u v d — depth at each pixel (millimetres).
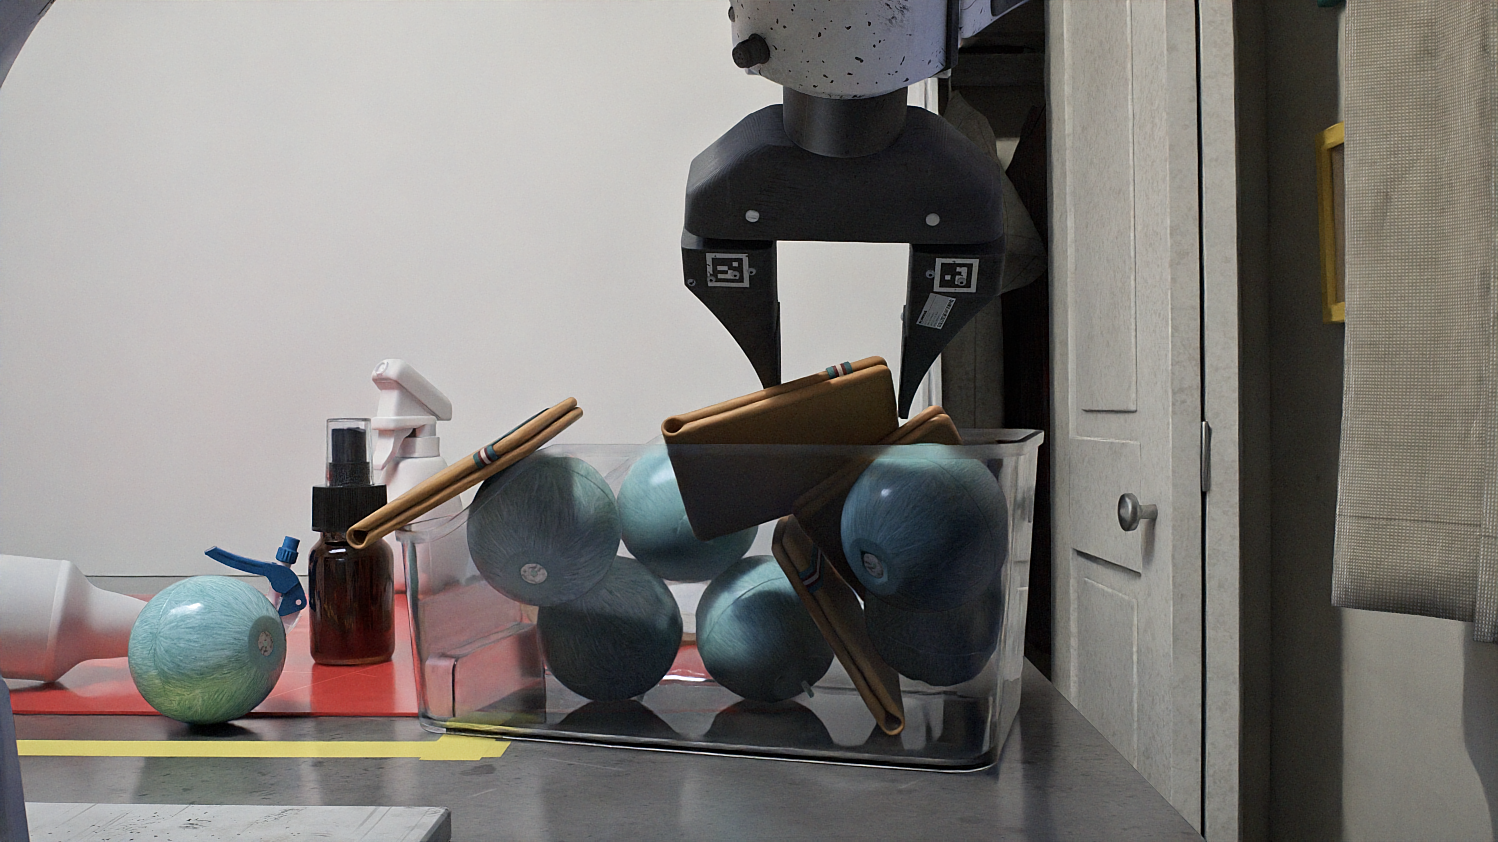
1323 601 1279
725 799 566
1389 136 841
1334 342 1248
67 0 1328
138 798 569
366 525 656
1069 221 1419
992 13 508
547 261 1320
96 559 1335
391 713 722
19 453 1335
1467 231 803
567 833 522
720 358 1317
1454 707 1026
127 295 1330
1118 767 605
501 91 1319
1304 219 1314
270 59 1323
